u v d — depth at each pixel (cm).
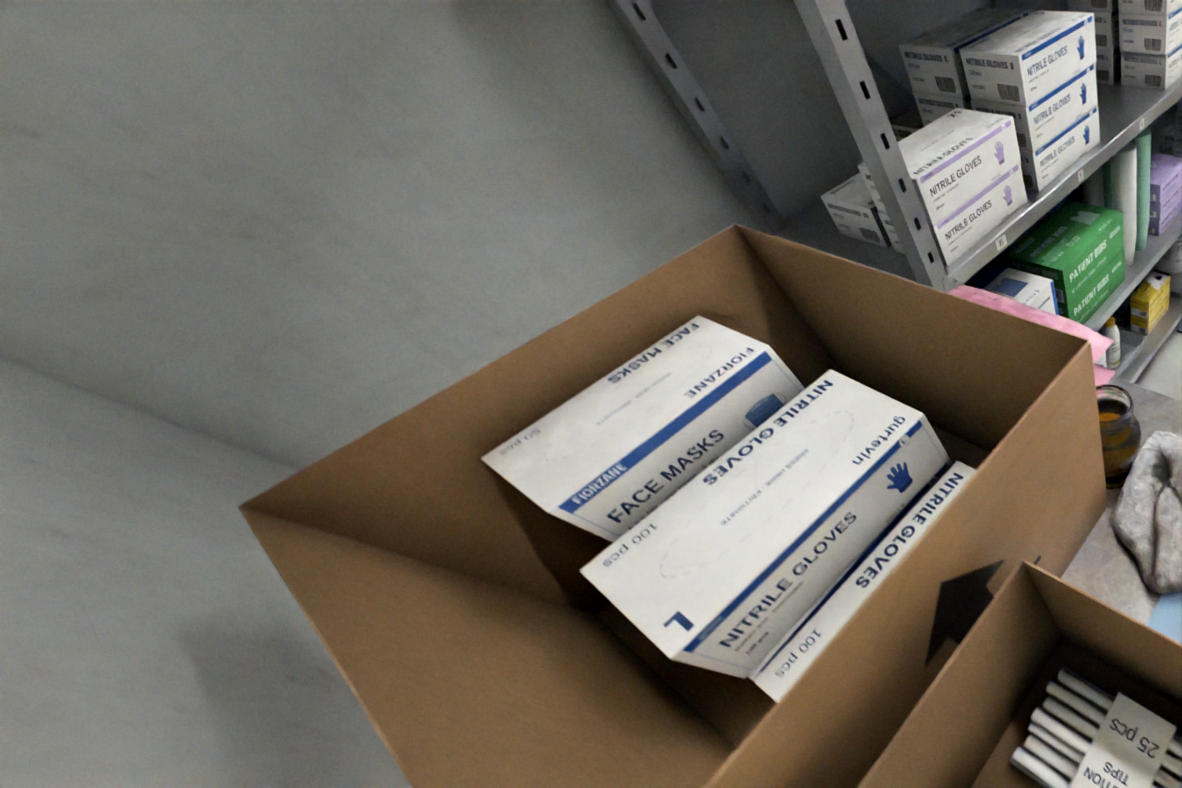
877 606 22.0
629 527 35.2
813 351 53.9
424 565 34.1
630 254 74.1
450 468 33.8
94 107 41.0
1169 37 105.1
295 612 35.4
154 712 23.7
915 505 43.1
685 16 69.2
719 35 73.1
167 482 39.9
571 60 61.9
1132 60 110.7
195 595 31.4
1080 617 30.5
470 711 23.6
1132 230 129.4
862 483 36.3
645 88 68.6
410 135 54.2
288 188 49.5
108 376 45.6
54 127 40.1
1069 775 32.4
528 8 57.6
